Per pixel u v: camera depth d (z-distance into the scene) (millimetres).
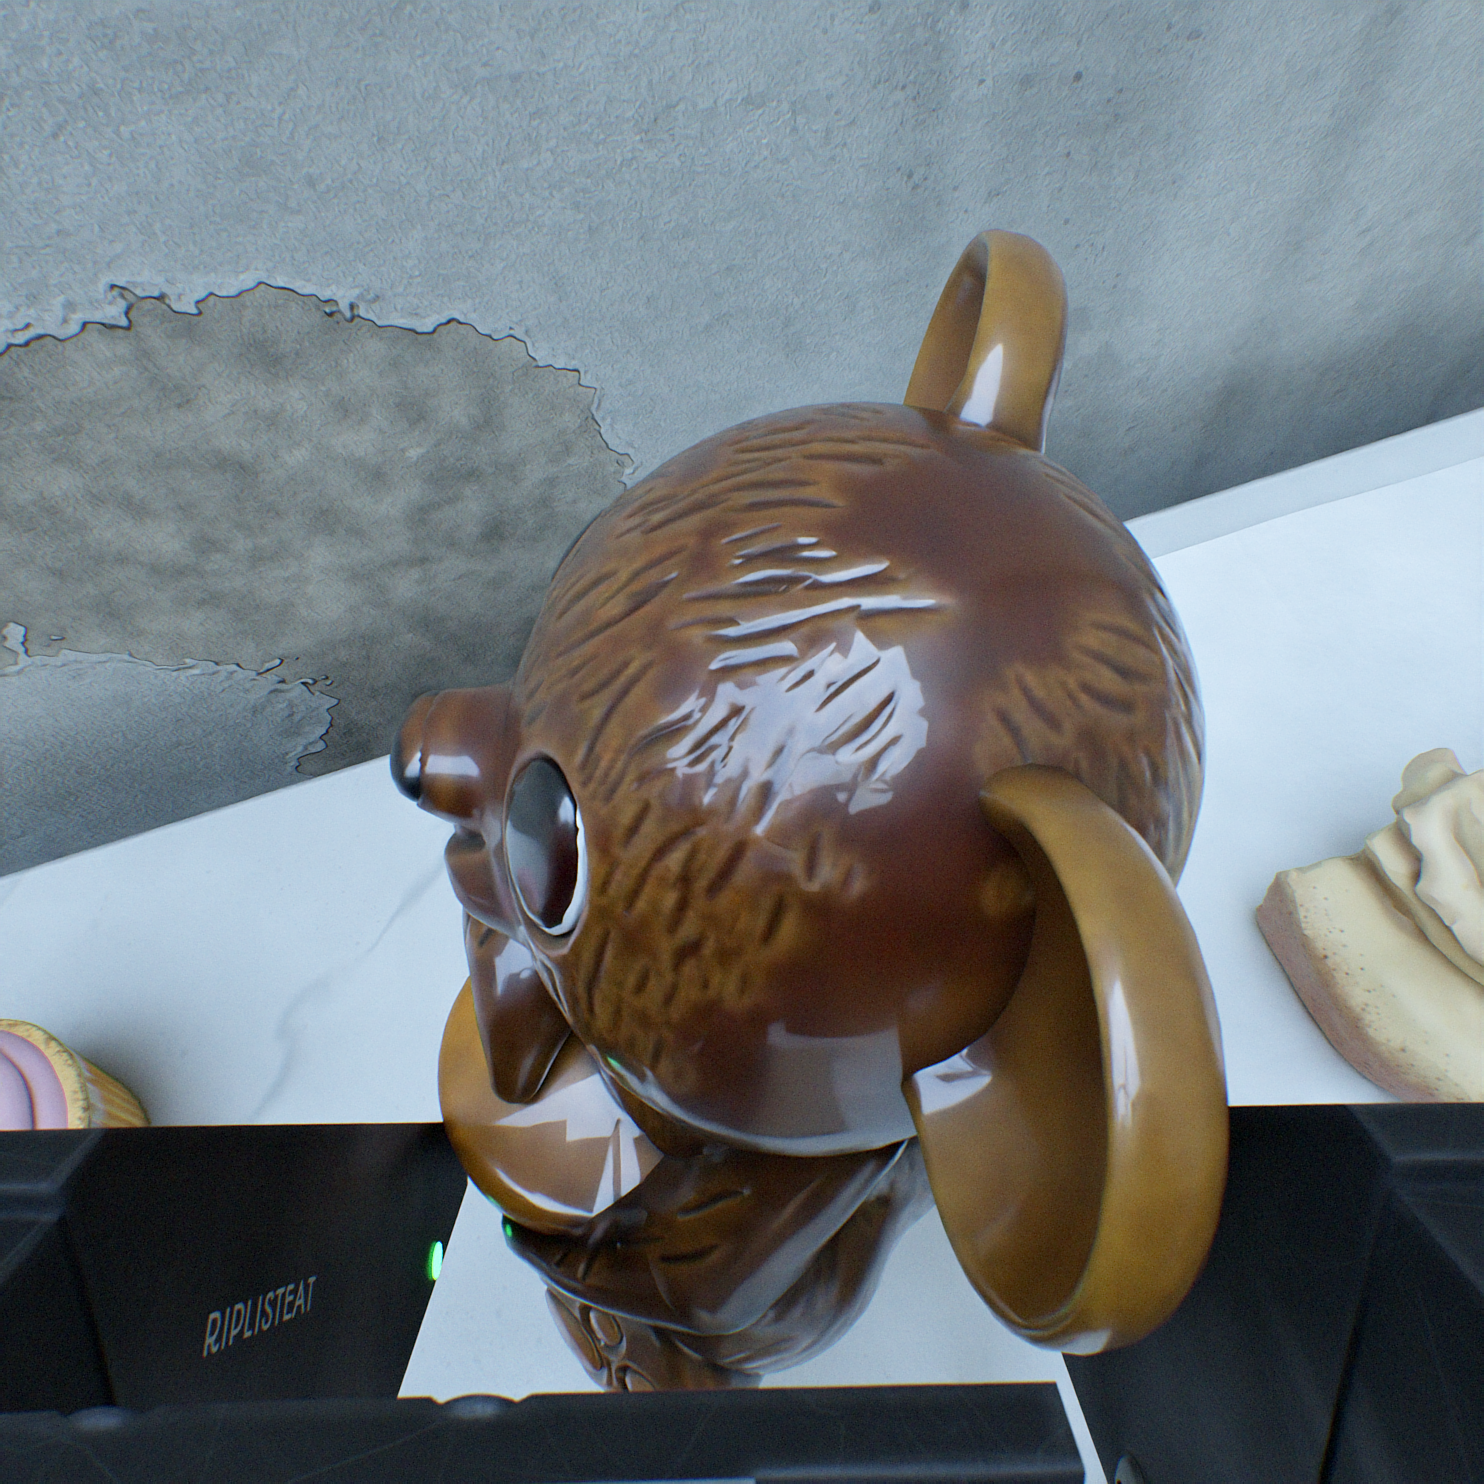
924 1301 210
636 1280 125
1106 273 267
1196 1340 88
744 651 71
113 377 210
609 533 85
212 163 185
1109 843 62
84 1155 63
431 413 240
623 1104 132
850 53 202
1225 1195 82
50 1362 60
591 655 78
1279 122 246
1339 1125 67
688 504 79
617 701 76
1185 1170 55
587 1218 130
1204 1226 56
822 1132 85
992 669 70
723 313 242
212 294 203
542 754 82
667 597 75
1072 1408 198
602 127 199
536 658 87
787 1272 123
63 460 222
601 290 227
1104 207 250
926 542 72
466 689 103
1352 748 259
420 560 276
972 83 215
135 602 259
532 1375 210
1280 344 310
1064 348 91
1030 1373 202
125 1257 67
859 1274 132
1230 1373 82
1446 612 277
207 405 221
